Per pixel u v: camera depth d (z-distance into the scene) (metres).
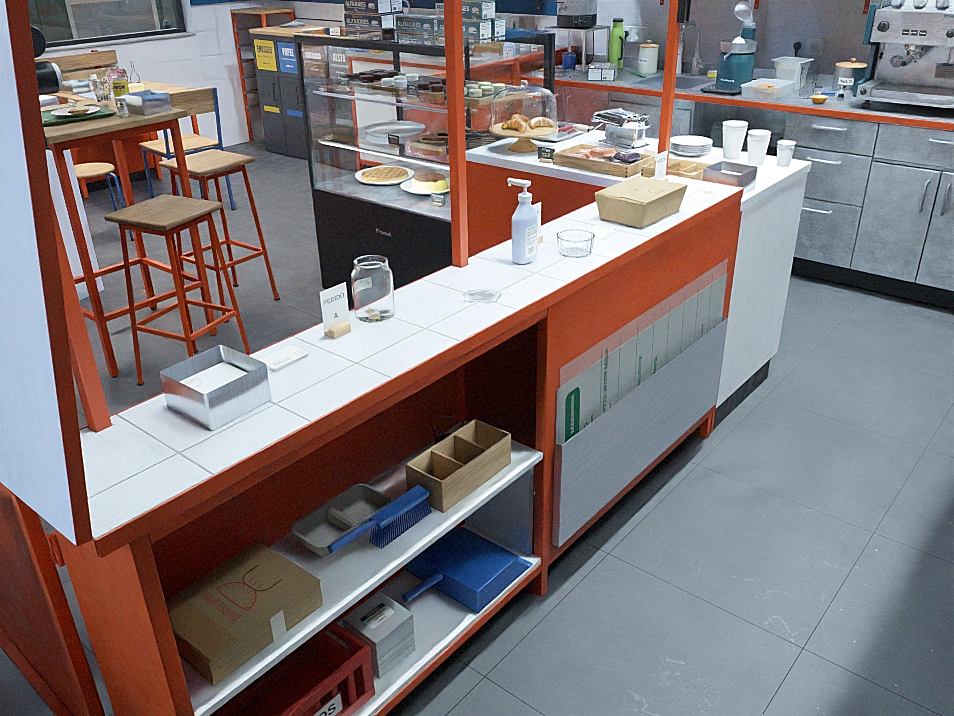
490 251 2.186
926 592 2.363
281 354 1.659
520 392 2.538
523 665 2.158
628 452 2.495
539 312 1.929
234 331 3.989
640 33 5.099
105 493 1.273
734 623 2.273
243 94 7.368
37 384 1.106
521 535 2.295
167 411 1.487
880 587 2.384
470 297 1.918
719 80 4.450
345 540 1.735
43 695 1.960
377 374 1.596
